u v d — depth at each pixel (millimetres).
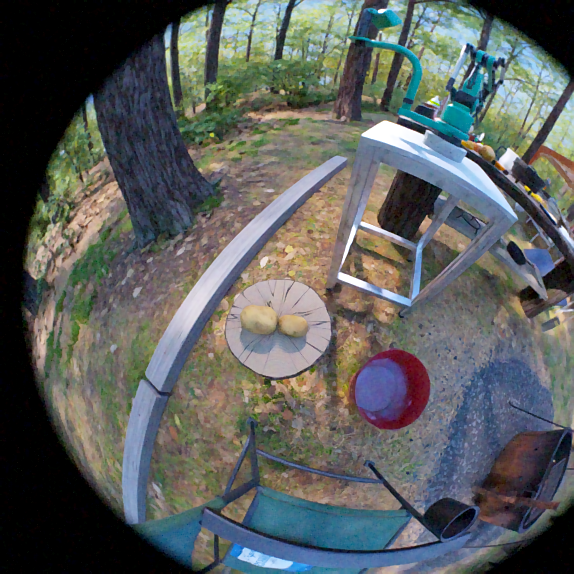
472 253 461
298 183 1249
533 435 478
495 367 882
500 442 615
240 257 861
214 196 1178
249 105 4441
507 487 283
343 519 197
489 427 678
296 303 511
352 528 185
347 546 142
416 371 621
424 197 911
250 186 1302
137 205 630
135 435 288
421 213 1021
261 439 564
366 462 568
